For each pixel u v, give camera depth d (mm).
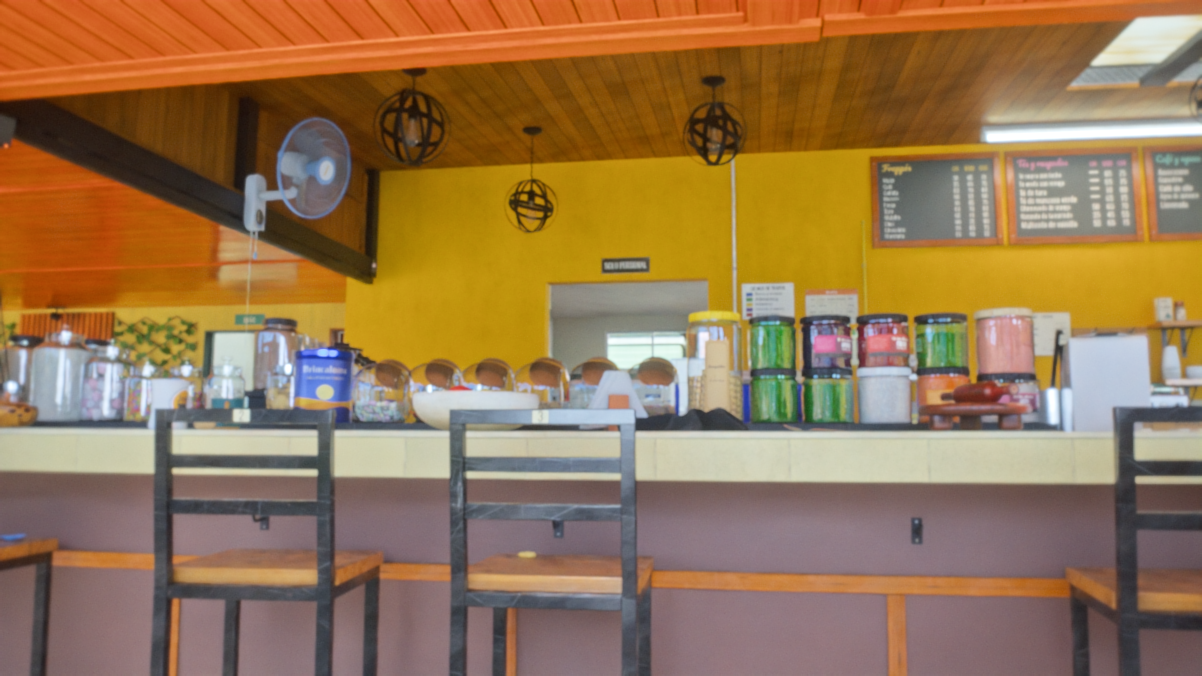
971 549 2010
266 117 4593
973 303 5162
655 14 2157
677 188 5525
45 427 2686
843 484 2072
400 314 5722
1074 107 4555
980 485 2023
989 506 2014
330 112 4604
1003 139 4890
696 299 9692
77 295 7520
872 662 2016
